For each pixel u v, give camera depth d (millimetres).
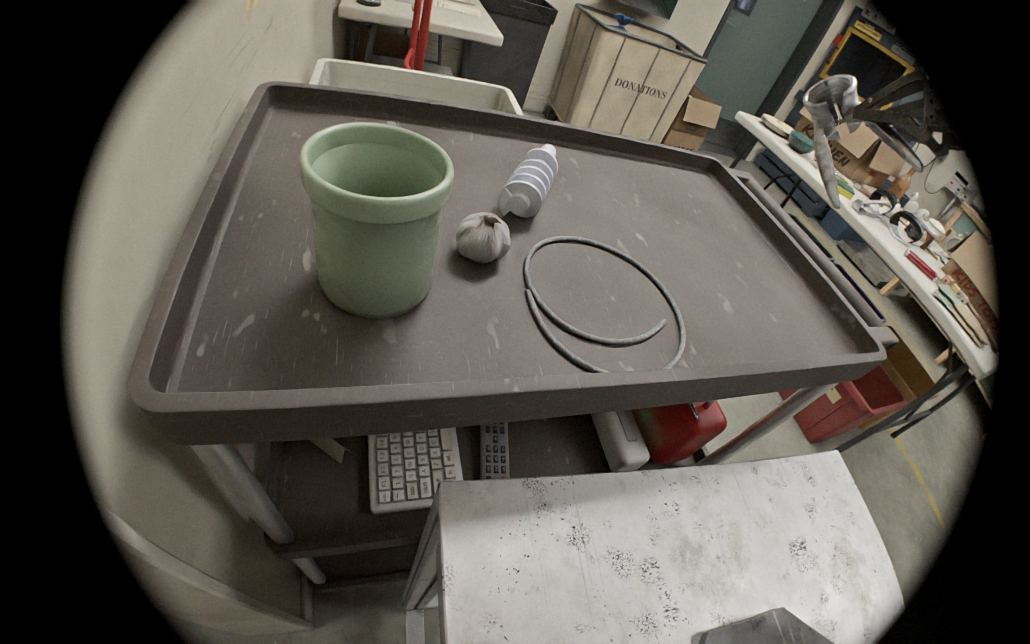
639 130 2694
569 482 346
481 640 253
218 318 271
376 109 511
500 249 373
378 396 242
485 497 318
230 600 358
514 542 302
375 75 981
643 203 567
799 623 304
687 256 508
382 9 1334
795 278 563
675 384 328
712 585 319
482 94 1090
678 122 2804
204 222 289
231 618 472
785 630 298
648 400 341
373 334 302
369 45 1437
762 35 3002
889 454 1703
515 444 679
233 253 311
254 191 363
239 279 297
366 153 289
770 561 346
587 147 631
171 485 287
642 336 379
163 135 270
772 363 373
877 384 1562
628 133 2695
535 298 373
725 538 351
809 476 425
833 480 431
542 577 291
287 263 321
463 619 259
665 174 660
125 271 232
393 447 593
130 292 240
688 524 350
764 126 1803
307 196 379
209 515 360
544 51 2664
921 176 2916
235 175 357
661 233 526
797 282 557
